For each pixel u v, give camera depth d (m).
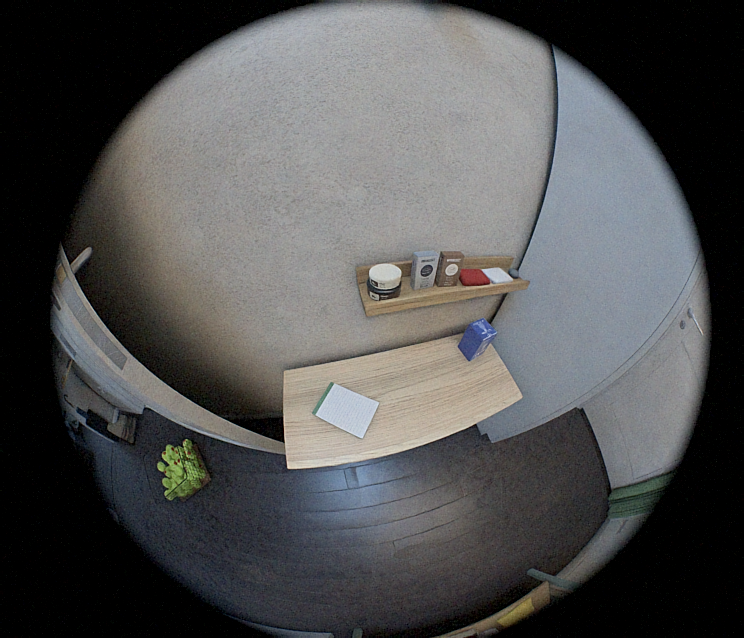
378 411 0.451
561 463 0.542
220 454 0.636
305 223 0.268
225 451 0.657
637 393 0.294
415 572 0.300
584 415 0.690
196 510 0.324
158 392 0.142
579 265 0.251
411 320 0.527
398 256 0.364
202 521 0.289
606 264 0.178
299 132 0.153
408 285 0.374
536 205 0.310
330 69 0.077
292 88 0.090
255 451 0.699
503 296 0.559
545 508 0.389
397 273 0.318
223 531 0.306
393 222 0.307
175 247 0.190
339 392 0.476
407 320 0.522
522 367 0.498
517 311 0.495
